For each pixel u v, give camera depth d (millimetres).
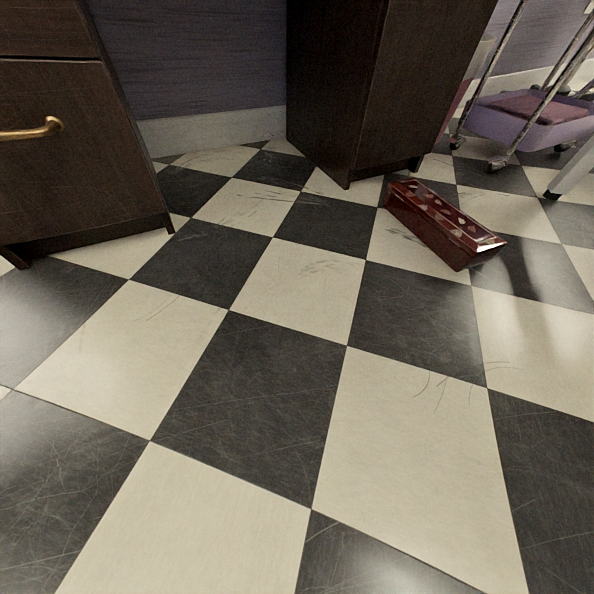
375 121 668
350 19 592
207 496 329
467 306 540
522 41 1313
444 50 623
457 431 388
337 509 326
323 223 702
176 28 736
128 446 360
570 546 321
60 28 357
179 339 465
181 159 909
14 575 290
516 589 297
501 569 305
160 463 349
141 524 313
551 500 346
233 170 872
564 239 697
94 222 531
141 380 417
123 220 553
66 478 338
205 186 800
